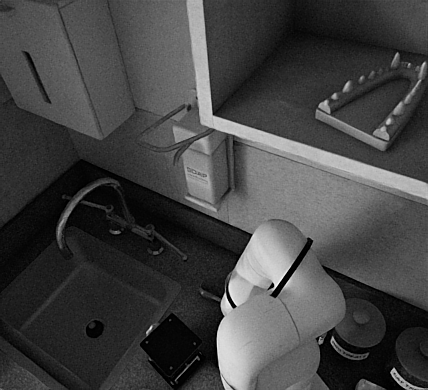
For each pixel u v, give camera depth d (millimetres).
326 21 559
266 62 536
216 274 1081
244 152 846
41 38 751
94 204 1153
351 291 939
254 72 522
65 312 1208
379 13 515
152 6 720
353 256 879
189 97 827
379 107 432
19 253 1182
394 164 389
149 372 920
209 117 470
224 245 1126
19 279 1118
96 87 821
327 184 776
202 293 1022
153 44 782
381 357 902
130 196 1245
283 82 501
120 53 846
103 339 1141
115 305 1211
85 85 798
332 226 850
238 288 634
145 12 738
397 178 383
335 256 914
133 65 855
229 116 462
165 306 1027
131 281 1222
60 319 1194
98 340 1140
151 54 803
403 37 518
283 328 481
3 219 1131
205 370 913
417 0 482
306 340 497
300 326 486
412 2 486
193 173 853
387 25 519
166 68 806
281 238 535
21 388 918
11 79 926
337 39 563
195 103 809
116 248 1166
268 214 946
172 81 822
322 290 503
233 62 464
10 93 1016
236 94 491
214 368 914
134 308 1199
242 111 466
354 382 871
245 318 488
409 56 518
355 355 842
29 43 785
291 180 824
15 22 763
